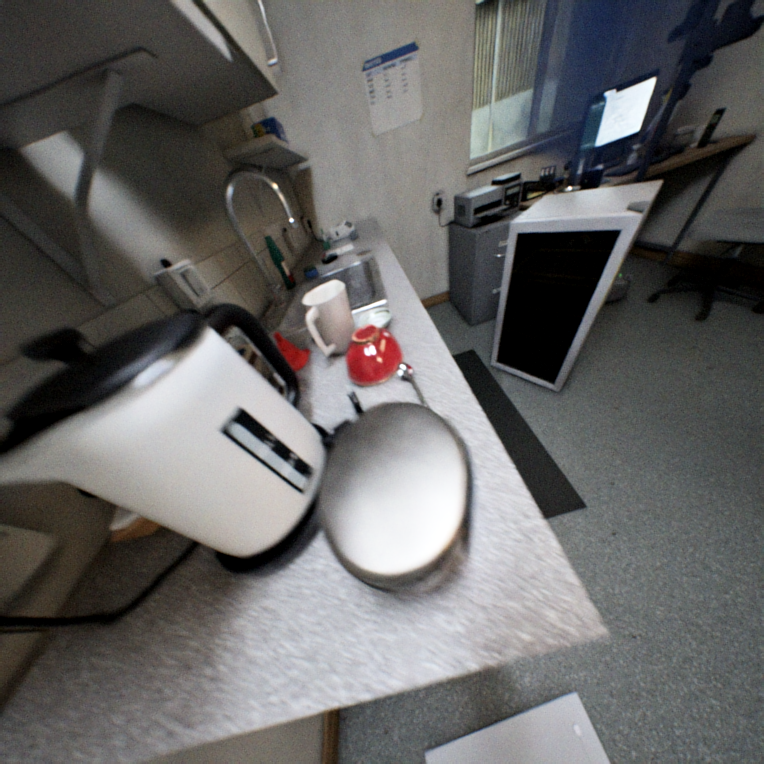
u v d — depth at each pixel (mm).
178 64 268
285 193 1459
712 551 750
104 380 114
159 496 145
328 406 386
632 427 1081
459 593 184
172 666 199
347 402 381
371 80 1397
